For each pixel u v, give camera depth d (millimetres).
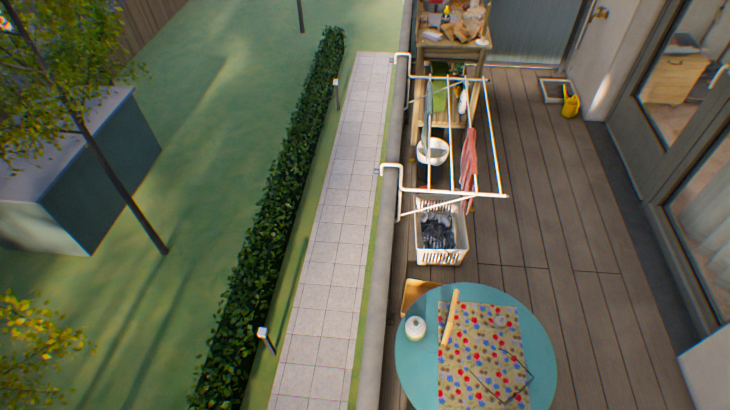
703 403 1865
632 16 2718
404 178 2955
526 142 3208
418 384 1336
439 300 1538
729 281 2236
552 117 3421
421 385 1334
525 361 1382
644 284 2356
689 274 2254
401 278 2403
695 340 2128
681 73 3241
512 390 1318
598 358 2075
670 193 2502
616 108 3188
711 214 2365
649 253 2499
